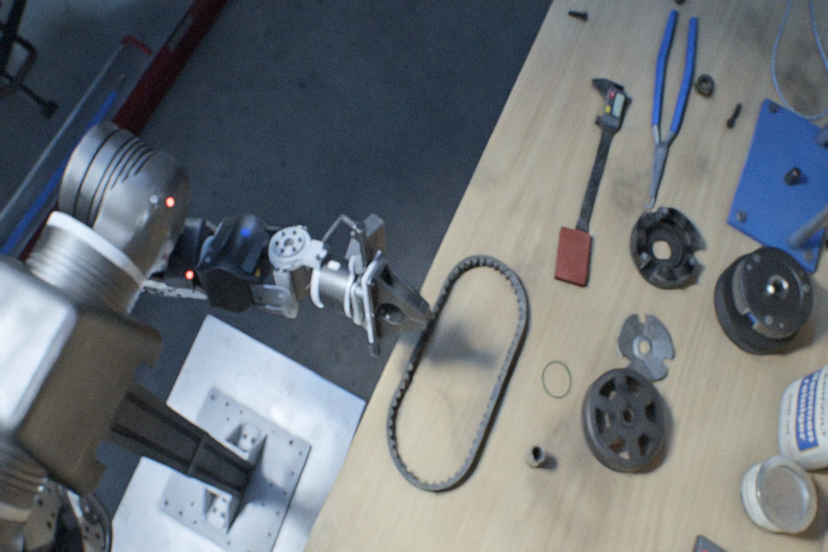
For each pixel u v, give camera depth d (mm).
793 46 1015
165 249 607
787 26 1027
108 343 542
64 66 1835
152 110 1984
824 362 854
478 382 832
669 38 996
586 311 867
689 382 840
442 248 889
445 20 2136
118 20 1890
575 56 997
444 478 793
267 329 1786
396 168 1957
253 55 2071
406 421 813
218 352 1275
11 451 494
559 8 1026
